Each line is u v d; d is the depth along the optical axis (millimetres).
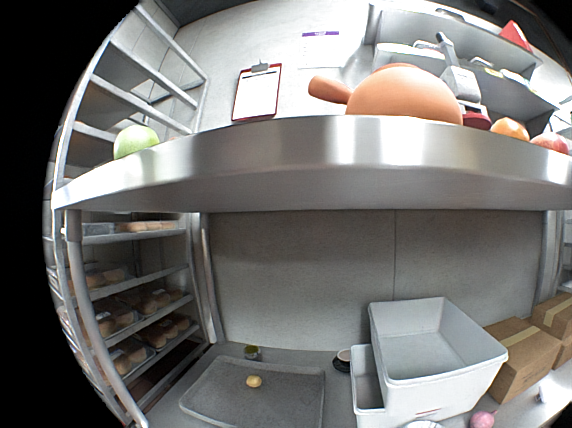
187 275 838
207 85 802
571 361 309
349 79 812
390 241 828
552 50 773
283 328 840
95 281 311
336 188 218
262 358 719
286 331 840
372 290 833
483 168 125
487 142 125
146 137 173
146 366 403
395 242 830
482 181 150
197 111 787
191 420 306
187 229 800
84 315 175
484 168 125
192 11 796
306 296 835
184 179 128
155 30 334
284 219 829
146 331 564
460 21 521
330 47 802
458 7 785
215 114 820
